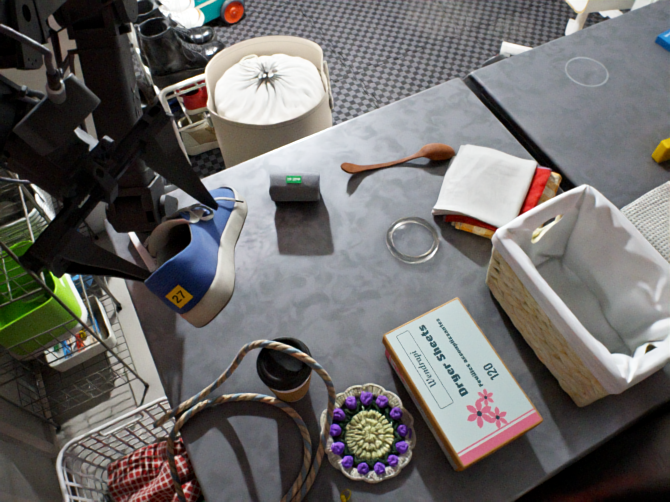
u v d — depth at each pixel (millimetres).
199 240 419
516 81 1017
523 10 2632
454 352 685
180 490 708
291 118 1607
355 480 668
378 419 702
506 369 672
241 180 910
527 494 1182
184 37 1897
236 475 673
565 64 1039
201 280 396
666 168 905
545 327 681
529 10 2632
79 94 350
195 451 689
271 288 806
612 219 691
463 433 634
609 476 795
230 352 756
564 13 2617
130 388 1738
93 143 422
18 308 1448
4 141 406
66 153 405
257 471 675
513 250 665
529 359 741
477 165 886
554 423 697
